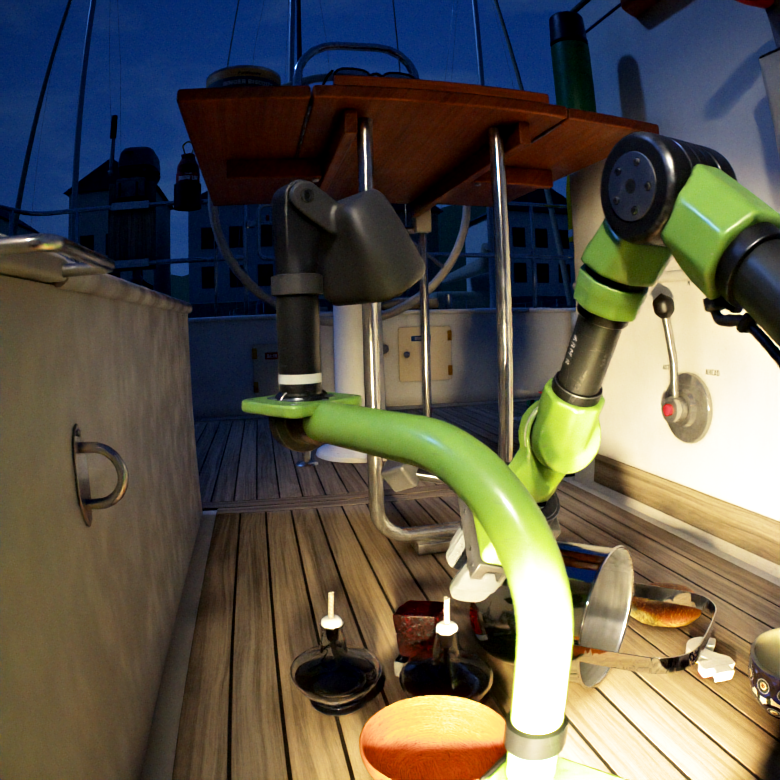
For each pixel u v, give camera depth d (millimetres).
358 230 352
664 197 268
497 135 887
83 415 409
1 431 259
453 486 259
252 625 681
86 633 349
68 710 284
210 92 716
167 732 462
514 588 234
